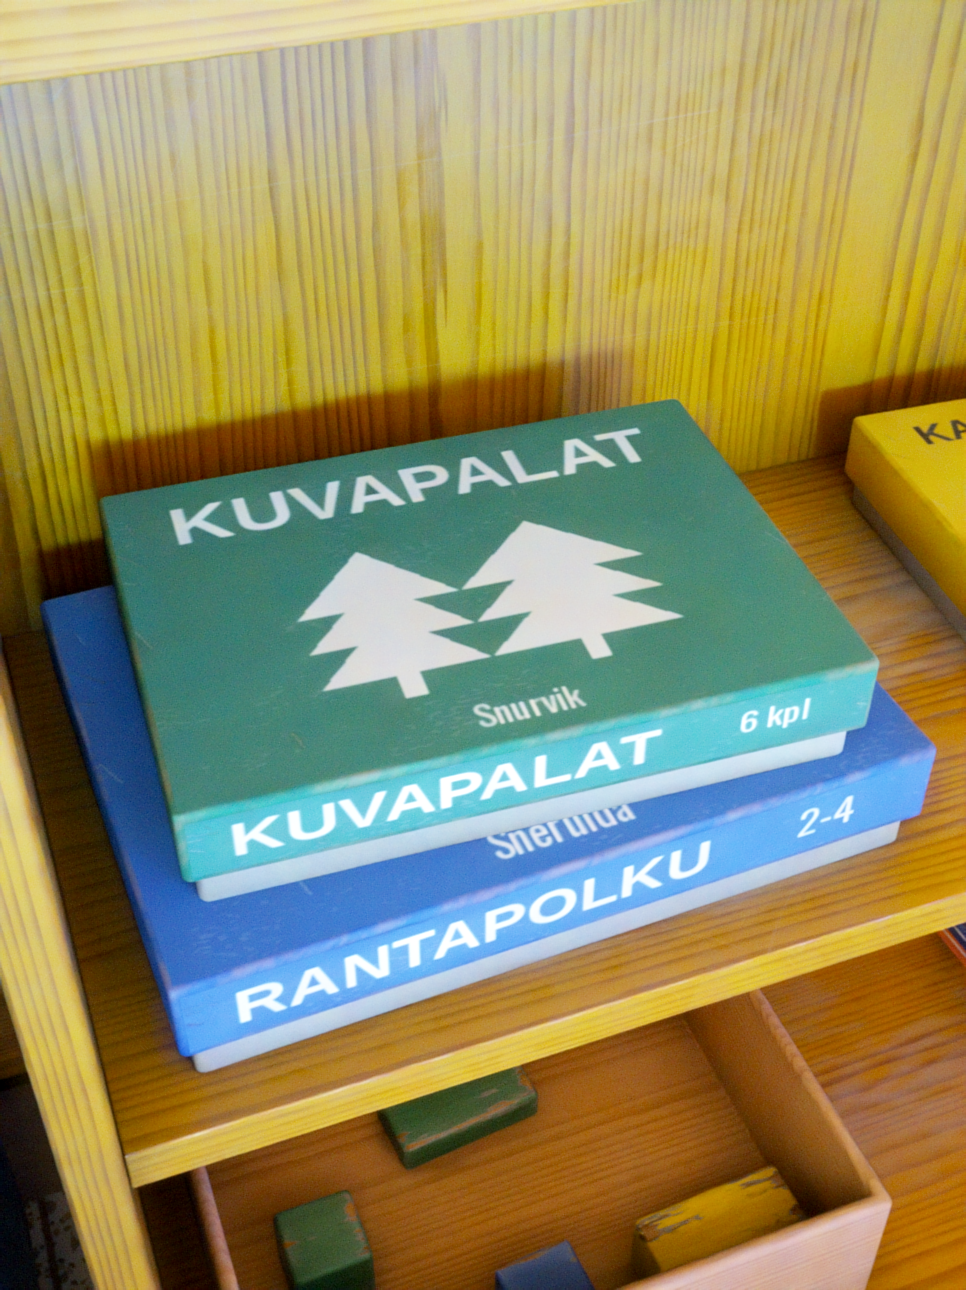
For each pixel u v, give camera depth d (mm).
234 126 583
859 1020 958
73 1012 428
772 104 658
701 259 693
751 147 667
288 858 500
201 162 587
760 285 713
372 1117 900
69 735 639
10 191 569
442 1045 527
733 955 556
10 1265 774
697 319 712
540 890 521
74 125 563
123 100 563
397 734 501
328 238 624
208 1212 751
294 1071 520
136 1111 508
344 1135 891
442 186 628
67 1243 935
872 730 568
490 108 615
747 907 572
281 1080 517
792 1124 831
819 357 751
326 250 627
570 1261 791
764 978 564
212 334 632
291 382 658
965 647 680
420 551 573
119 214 588
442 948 519
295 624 542
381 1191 865
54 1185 954
